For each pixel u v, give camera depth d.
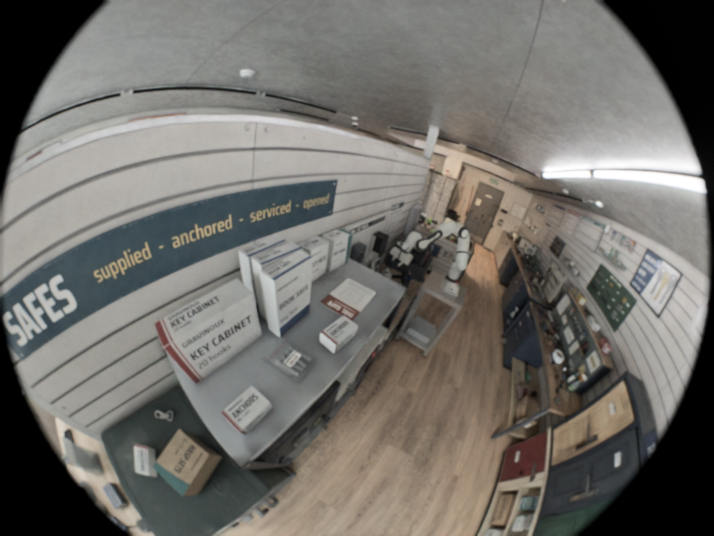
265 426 0.338
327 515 0.603
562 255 2.208
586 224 1.620
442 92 0.830
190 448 0.259
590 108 0.209
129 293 0.291
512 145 1.252
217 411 0.325
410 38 0.397
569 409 0.658
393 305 0.815
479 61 0.388
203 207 0.425
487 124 1.062
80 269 0.149
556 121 0.459
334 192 0.891
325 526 0.508
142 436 0.224
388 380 1.822
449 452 1.126
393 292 0.890
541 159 1.135
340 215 1.039
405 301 1.641
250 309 0.482
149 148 0.238
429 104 1.136
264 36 0.419
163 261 0.369
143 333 0.348
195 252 0.452
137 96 0.570
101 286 0.210
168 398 0.410
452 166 5.047
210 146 0.370
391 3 0.230
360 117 2.470
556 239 2.470
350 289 0.846
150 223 0.307
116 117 0.715
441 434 1.303
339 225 1.075
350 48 0.552
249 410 0.328
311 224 0.873
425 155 2.051
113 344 0.248
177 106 1.303
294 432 0.431
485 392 1.701
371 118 2.387
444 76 0.624
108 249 0.218
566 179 1.162
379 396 1.652
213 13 0.184
